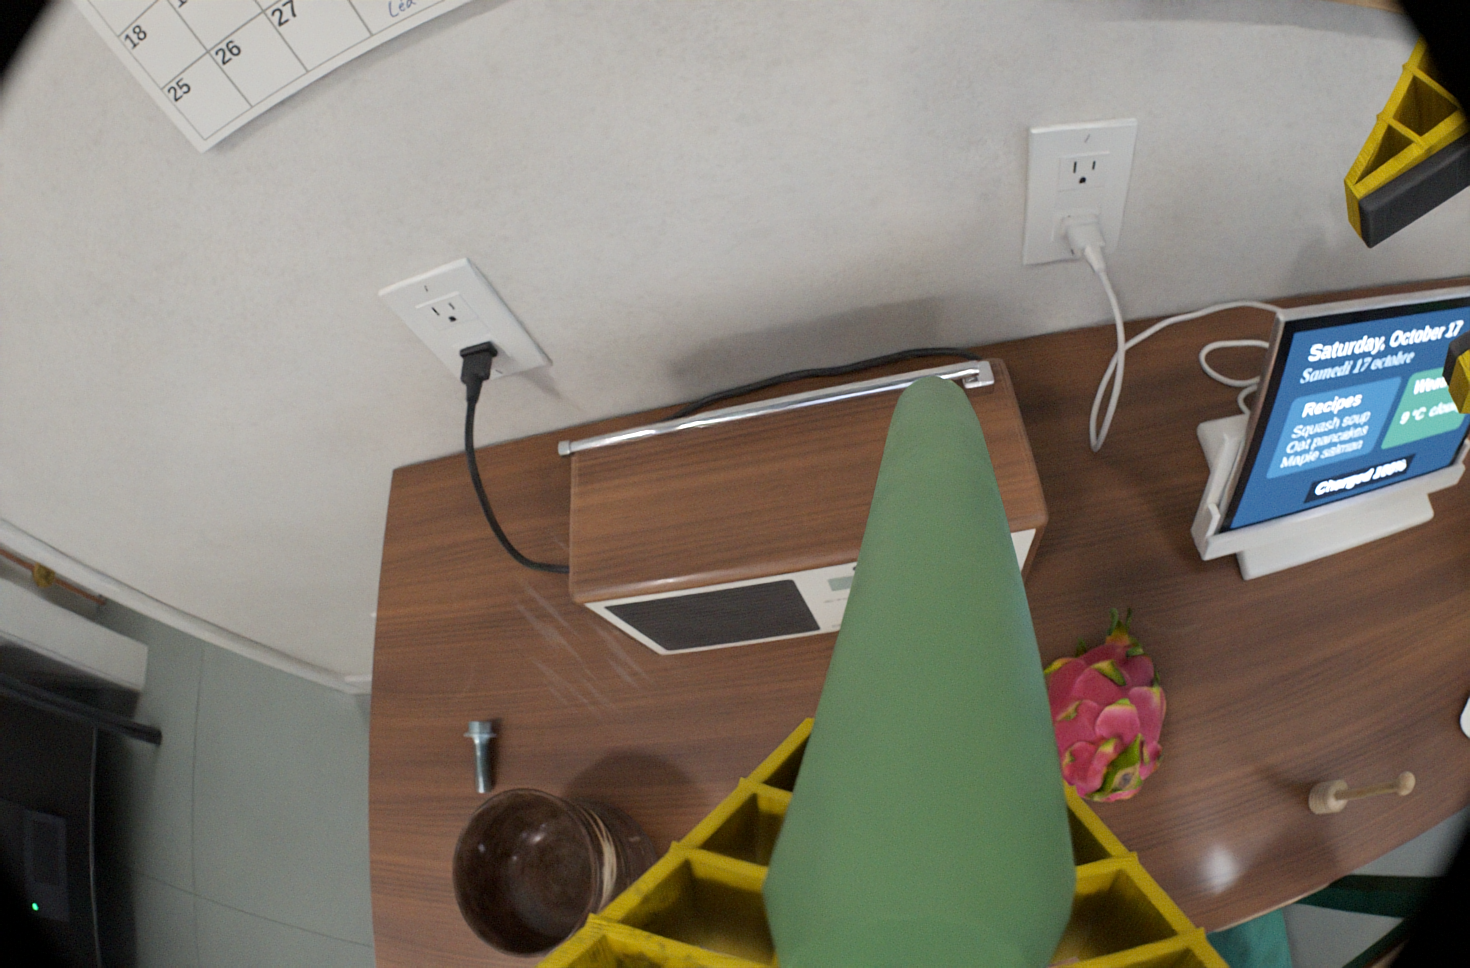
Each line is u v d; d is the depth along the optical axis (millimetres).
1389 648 332
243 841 1383
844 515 345
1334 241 401
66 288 351
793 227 413
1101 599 418
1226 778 344
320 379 498
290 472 616
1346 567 367
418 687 517
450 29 273
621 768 454
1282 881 300
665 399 566
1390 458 329
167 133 278
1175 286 463
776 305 476
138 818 1494
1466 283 402
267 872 1332
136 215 320
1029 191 381
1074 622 417
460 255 408
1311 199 367
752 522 356
